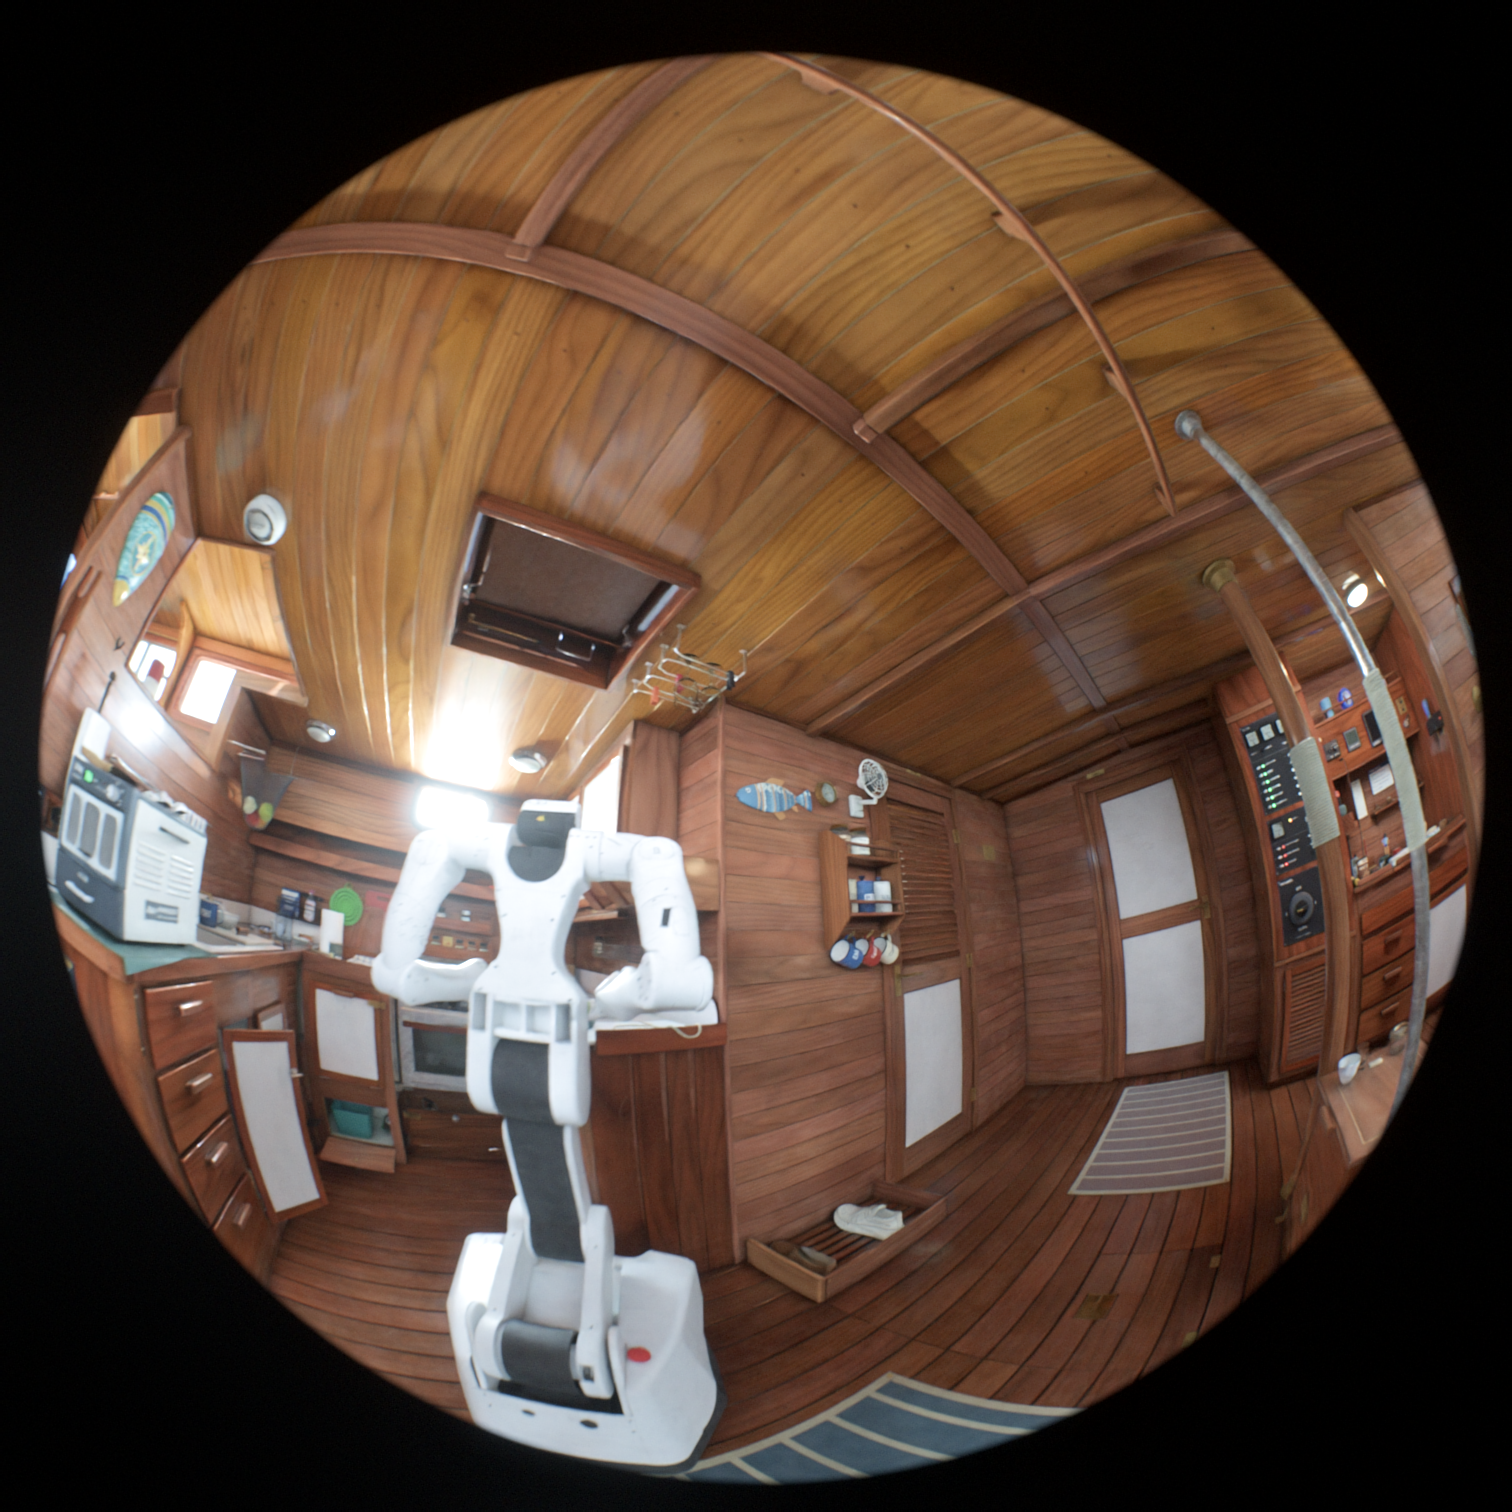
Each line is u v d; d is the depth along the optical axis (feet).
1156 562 3.120
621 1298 1.329
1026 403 2.054
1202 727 6.163
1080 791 8.289
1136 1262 1.095
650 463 2.680
